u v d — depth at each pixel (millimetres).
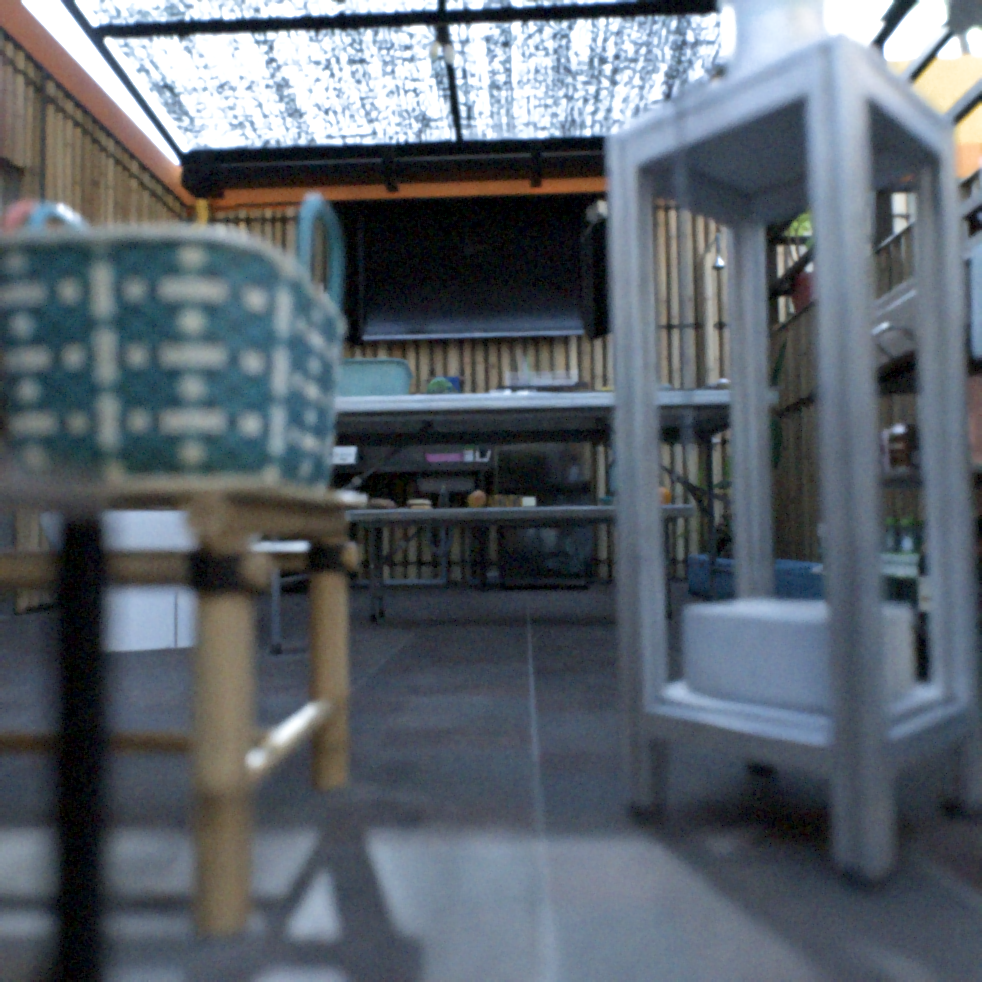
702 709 921
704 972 633
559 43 4441
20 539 3659
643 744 955
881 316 1761
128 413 756
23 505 357
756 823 951
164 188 5200
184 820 989
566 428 2899
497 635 2714
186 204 5504
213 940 694
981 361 1653
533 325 5224
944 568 970
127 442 758
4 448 909
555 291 5241
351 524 5186
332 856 871
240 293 768
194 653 725
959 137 5385
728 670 942
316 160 5277
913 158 976
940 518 971
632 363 980
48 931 401
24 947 687
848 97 792
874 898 755
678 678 1883
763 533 1152
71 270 749
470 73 4670
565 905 749
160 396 754
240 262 766
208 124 5130
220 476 779
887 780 780
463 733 1397
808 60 822
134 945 688
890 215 2917
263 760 819
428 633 2795
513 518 3115
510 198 5199
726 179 1115
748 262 1165
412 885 797
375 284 5300
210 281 754
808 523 3692
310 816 996
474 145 5234
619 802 1031
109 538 425
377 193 5470
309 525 976
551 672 1987
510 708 1589
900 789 1066
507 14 4114
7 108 363
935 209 980
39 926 724
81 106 4199
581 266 5249
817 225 811
